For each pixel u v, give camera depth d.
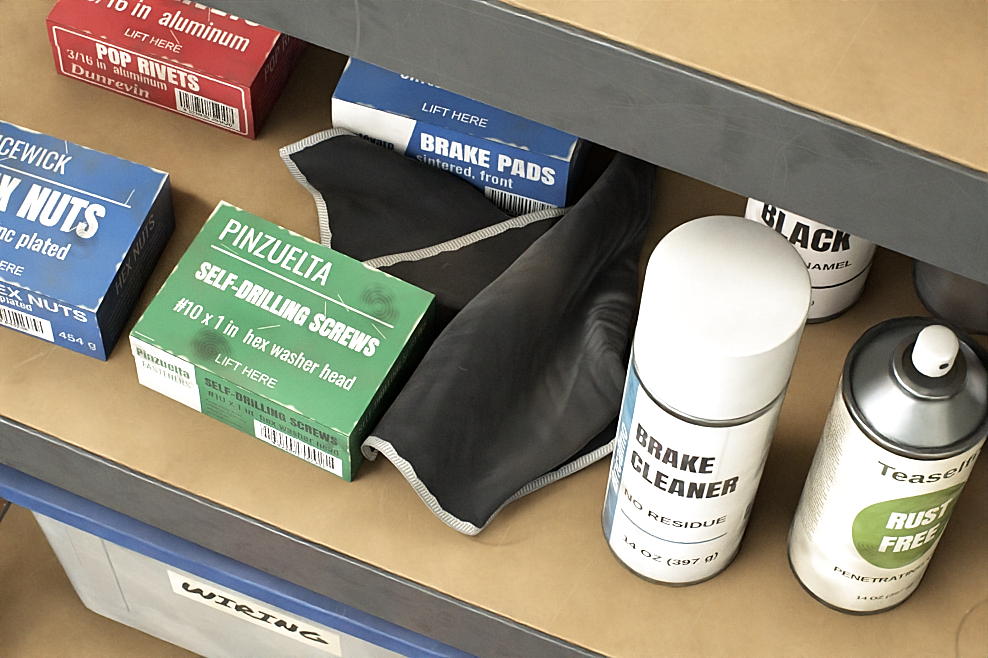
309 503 1.069
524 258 1.097
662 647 1.036
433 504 1.050
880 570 1.007
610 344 1.079
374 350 1.060
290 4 0.728
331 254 1.087
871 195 0.689
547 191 1.130
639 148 0.717
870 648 1.039
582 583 1.052
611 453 1.088
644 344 0.915
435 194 1.133
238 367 1.052
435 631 1.080
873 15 0.692
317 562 1.069
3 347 1.107
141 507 1.101
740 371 0.890
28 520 1.524
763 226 0.911
